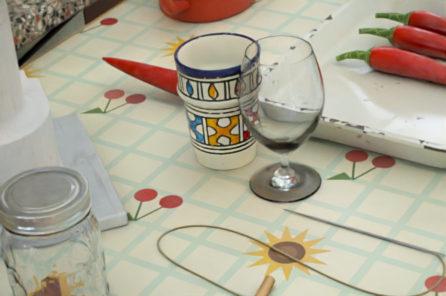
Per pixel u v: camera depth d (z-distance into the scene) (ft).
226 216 3.440
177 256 3.286
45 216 2.745
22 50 5.564
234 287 3.146
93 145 3.766
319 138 3.773
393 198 3.460
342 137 3.698
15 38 4.458
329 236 3.317
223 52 3.676
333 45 4.305
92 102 4.110
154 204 3.522
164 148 3.803
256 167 3.663
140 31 4.590
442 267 3.157
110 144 3.849
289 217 3.413
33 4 4.568
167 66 4.311
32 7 4.543
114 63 4.118
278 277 3.170
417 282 3.109
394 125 3.806
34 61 4.427
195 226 3.402
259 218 3.419
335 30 4.318
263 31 4.511
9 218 2.773
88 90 4.191
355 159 3.662
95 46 4.501
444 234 3.287
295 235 3.333
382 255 3.223
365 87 4.043
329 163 3.652
